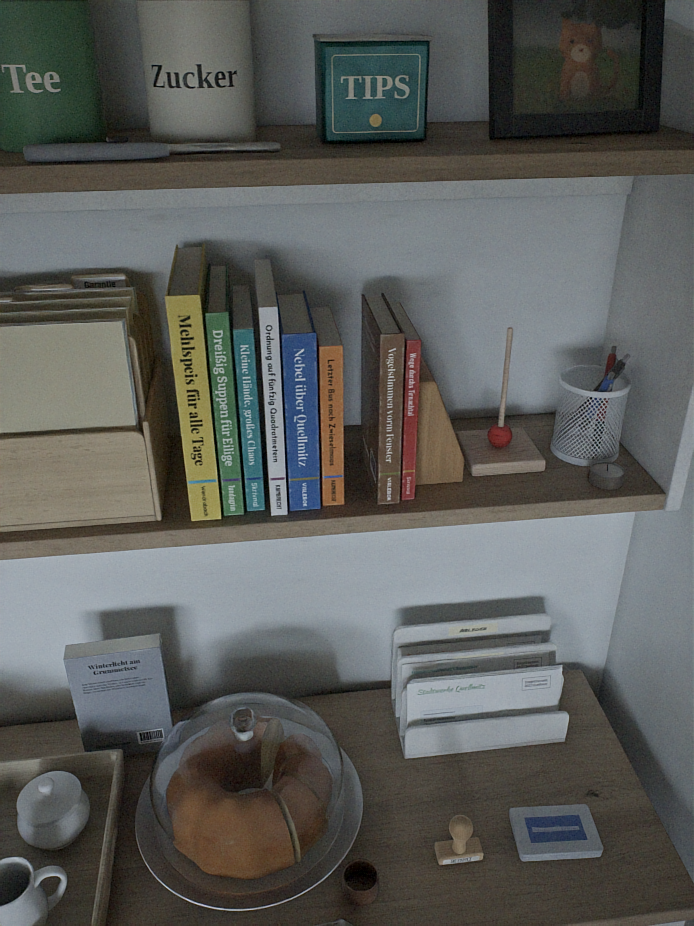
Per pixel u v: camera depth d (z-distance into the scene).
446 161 0.717
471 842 1.042
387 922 0.969
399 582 1.222
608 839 1.063
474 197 0.941
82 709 1.125
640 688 1.237
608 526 1.221
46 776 1.058
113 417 0.833
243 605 1.205
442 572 1.223
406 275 0.992
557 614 1.295
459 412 1.094
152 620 1.197
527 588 1.260
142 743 1.177
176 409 1.038
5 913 0.892
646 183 0.927
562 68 0.792
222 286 0.858
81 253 0.930
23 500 0.848
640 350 0.968
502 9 0.753
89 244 0.926
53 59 0.696
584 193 0.956
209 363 0.806
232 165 0.696
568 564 1.247
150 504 0.870
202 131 0.735
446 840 1.063
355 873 1.021
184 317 0.770
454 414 1.094
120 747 1.173
